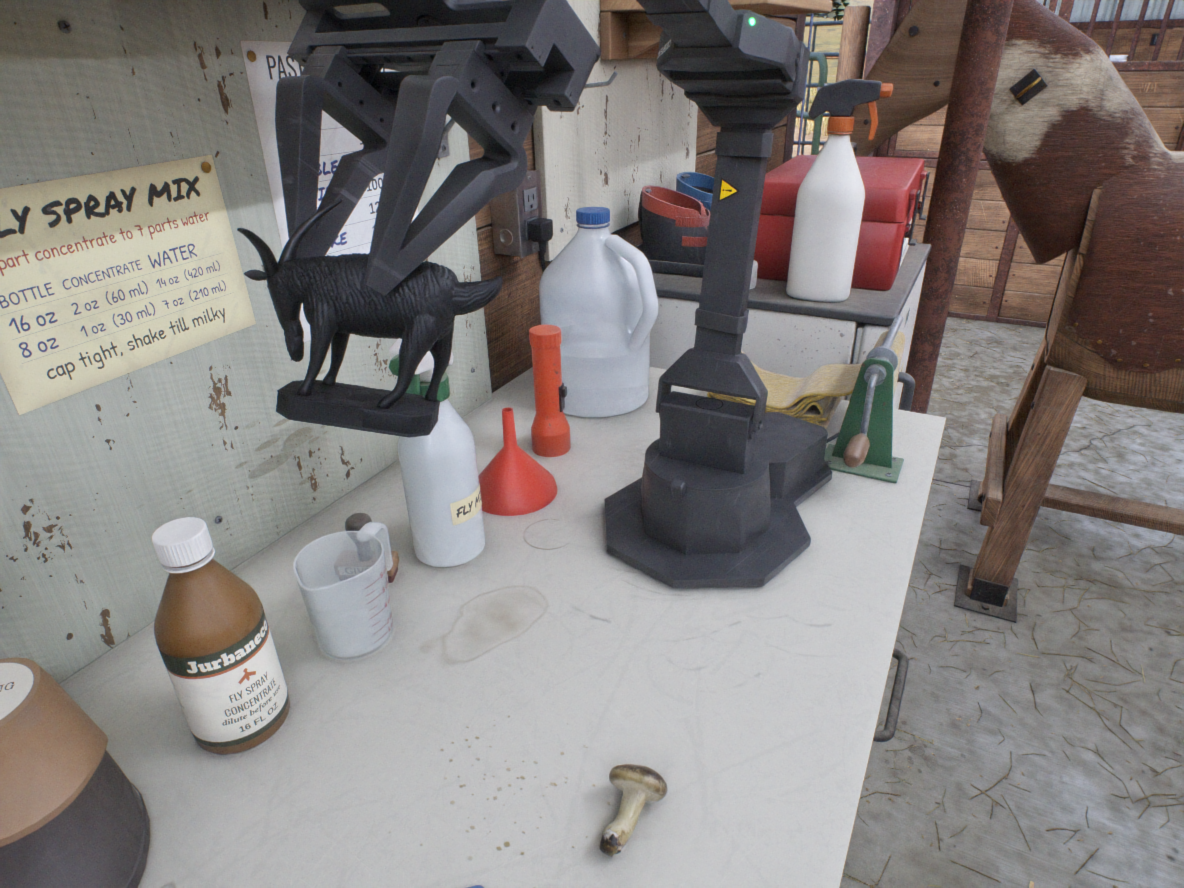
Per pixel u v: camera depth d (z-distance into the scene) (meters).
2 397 0.522
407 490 0.725
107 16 0.533
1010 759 1.566
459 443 0.679
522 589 0.696
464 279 0.965
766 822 0.482
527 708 0.569
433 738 0.546
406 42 0.286
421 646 0.631
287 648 0.633
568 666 0.607
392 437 0.902
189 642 0.485
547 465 0.904
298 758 0.533
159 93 0.576
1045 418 1.850
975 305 4.028
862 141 1.907
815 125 3.920
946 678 1.769
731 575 0.687
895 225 1.103
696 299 1.176
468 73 0.261
